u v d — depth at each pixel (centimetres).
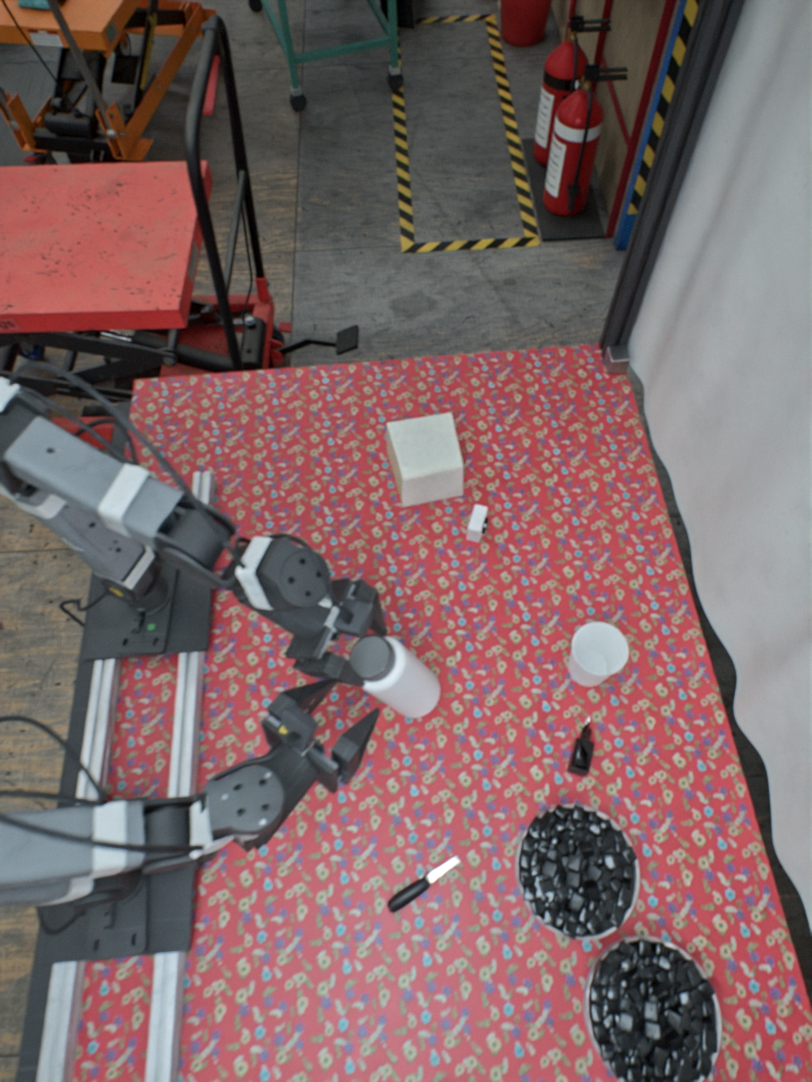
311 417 130.5
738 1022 85.3
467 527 118.6
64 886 73.4
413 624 110.7
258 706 105.2
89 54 265.7
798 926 150.8
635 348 130.9
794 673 85.7
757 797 163.3
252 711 104.9
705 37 85.6
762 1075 82.8
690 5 182.5
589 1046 84.6
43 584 194.1
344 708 104.7
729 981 87.3
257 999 87.7
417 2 321.1
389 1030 85.8
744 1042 84.3
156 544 72.2
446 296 242.0
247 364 194.9
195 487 120.2
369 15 328.7
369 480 123.6
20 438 69.8
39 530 202.3
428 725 103.2
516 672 106.6
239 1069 84.4
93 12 233.8
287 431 129.1
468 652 108.3
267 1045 85.5
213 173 276.8
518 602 112.0
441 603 112.2
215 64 143.4
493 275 246.2
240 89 303.2
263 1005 87.4
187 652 106.2
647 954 83.1
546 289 242.3
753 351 92.0
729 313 95.1
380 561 116.1
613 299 126.0
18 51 321.8
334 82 303.9
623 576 113.6
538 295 241.1
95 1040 86.2
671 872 93.2
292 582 68.4
